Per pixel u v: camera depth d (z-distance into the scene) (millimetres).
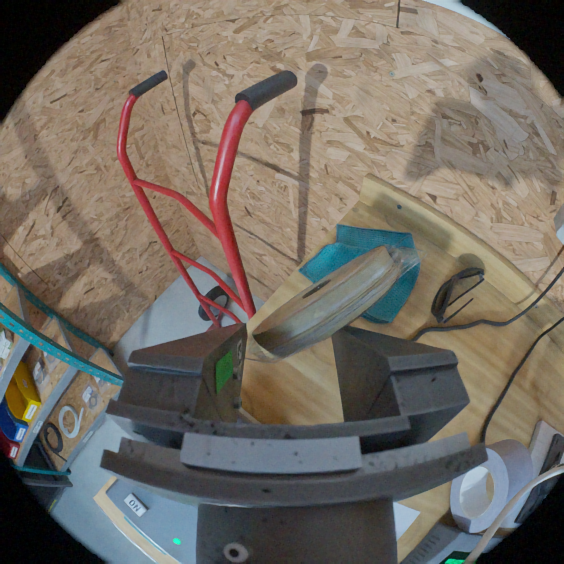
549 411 255
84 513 661
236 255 430
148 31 378
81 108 487
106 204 828
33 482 430
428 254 427
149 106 692
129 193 898
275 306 380
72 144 549
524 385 294
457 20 123
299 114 437
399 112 317
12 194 415
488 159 270
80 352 1025
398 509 228
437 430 72
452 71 205
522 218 284
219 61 411
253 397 317
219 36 347
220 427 54
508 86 158
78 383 1016
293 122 461
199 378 68
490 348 336
